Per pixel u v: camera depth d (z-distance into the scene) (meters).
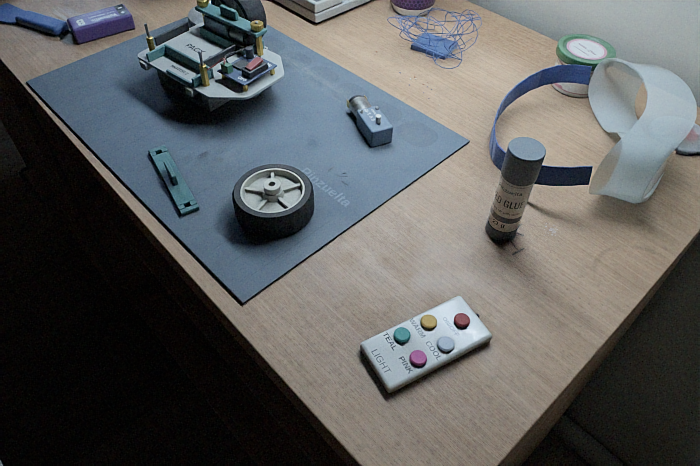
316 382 0.354
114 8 0.656
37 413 1.132
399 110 0.548
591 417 1.012
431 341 0.366
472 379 0.356
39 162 1.023
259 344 0.373
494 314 0.390
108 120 0.535
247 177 0.457
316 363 0.363
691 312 0.728
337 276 0.412
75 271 1.385
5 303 1.317
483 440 0.329
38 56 0.621
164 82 0.571
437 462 0.320
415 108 0.555
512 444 0.328
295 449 1.012
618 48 0.622
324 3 0.652
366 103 0.527
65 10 0.697
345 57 0.619
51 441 1.093
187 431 1.112
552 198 0.469
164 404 1.151
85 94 0.565
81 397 1.158
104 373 1.197
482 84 0.585
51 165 0.935
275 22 0.673
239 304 0.394
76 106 0.551
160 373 1.199
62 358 1.220
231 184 0.474
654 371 0.833
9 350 1.231
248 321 0.385
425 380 0.356
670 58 0.583
